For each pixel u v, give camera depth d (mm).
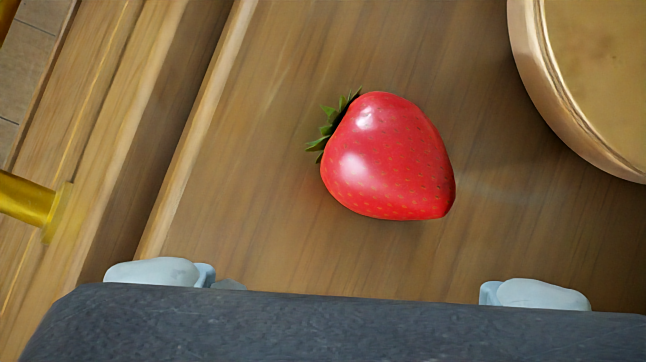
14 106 1045
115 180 277
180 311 62
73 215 302
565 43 271
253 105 274
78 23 843
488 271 287
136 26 342
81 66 619
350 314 62
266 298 64
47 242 332
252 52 275
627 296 296
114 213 276
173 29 282
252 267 272
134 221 277
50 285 289
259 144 274
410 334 60
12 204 329
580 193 294
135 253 276
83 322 60
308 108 277
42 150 651
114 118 300
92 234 275
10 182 330
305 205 276
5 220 731
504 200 289
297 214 276
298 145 276
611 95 273
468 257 286
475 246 286
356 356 58
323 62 279
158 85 280
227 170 272
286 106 276
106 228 275
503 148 289
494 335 61
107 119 315
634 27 276
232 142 273
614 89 273
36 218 331
